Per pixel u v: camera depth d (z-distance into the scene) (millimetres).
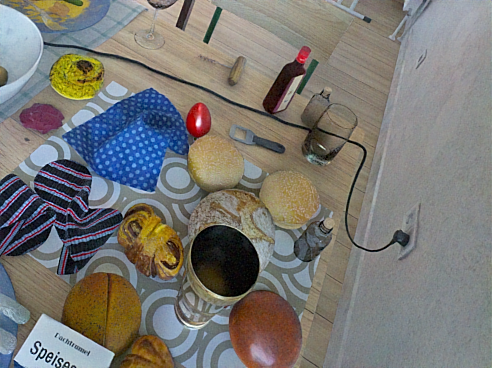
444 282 983
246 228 670
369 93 2385
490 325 778
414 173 1493
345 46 2661
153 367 531
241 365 601
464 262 951
